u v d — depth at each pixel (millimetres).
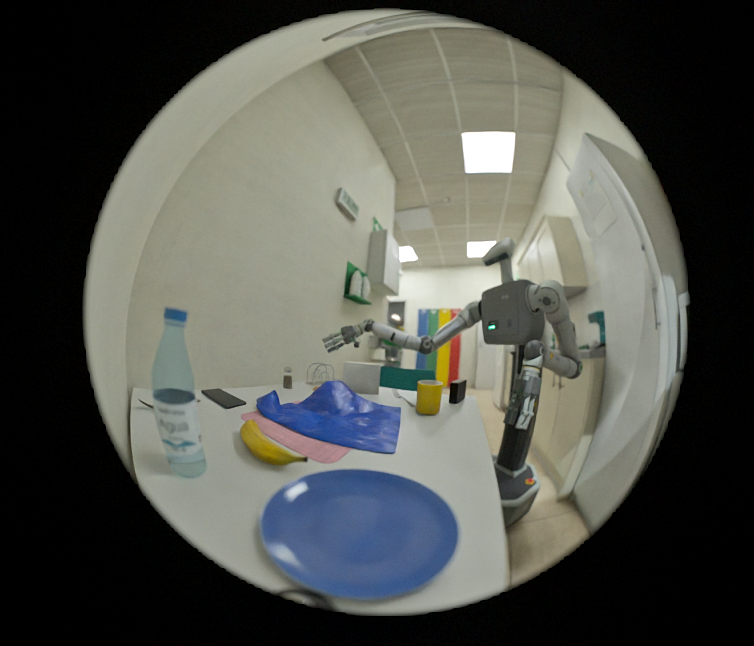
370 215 1469
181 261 323
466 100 889
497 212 2422
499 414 2098
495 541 71
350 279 1210
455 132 1291
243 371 533
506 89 621
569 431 611
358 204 1279
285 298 735
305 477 171
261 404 375
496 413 2153
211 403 317
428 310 4307
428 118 1183
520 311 643
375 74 733
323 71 593
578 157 438
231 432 239
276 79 286
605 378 479
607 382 457
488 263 831
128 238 80
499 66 405
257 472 165
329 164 921
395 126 1322
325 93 710
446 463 251
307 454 249
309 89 577
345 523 114
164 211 232
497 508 122
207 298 418
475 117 1051
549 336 1967
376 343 1431
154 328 249
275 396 421
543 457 857
